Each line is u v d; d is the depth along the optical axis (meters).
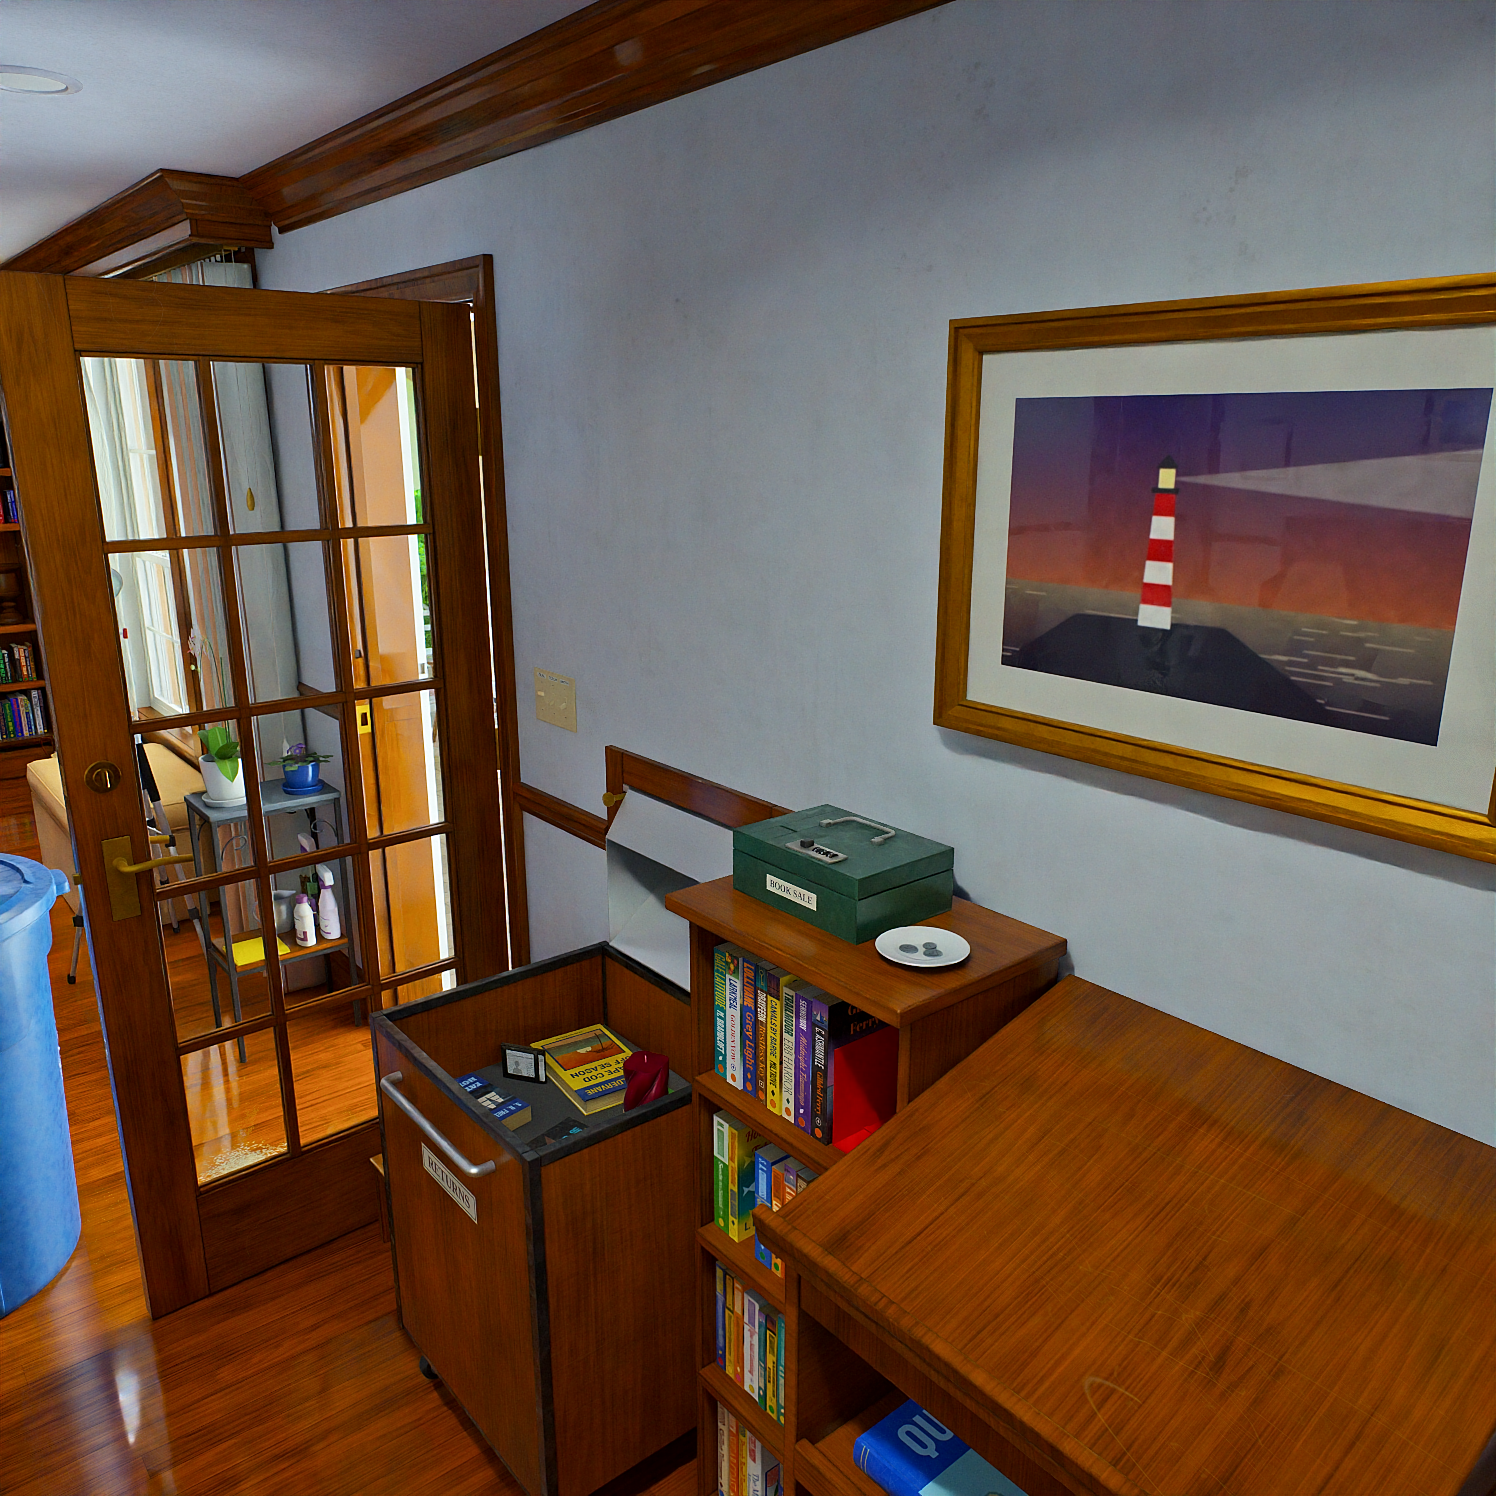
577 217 2.146
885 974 1.428
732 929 1.562
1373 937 1.251
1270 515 1.235
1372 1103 1.238
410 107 2.371
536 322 2.312
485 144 2.306
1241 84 1.207
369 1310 2.511
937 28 1.479
